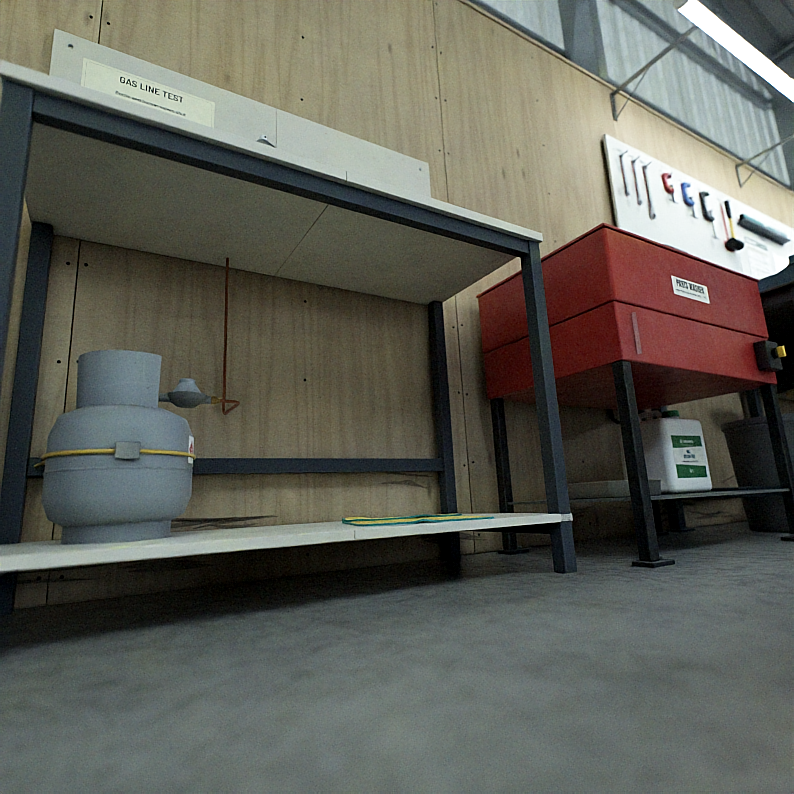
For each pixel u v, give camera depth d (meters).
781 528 1.968
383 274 1.549
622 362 1.348
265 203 1.159
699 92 4.054
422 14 2.137
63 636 0.811
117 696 0.530
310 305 1.579
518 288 1.695
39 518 1.122
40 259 1.175
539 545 1.881
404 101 1.975
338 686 0.528
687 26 4.206
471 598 0.958
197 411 1.341
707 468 1.785
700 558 1.346
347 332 1.627
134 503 0.902
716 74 4.249
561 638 0.663
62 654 0.704
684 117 3.824
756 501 2.050
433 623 0.778
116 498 0.886
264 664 0.614
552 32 3.105
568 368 1.495
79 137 0.930
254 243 1.332
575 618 0.766
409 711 0.456
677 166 3.050
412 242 1.366
